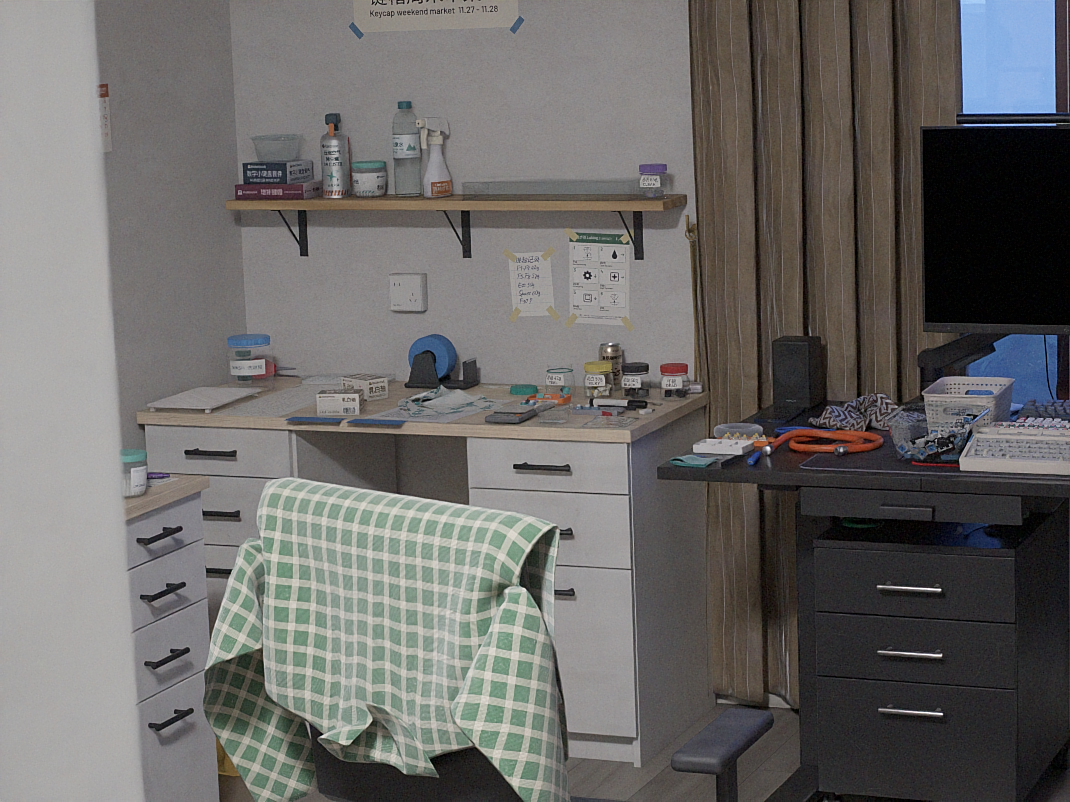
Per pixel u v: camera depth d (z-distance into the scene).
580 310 6.201
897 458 5.170
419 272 6.346
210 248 6.377
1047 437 5.053
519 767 3.321
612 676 5.717
